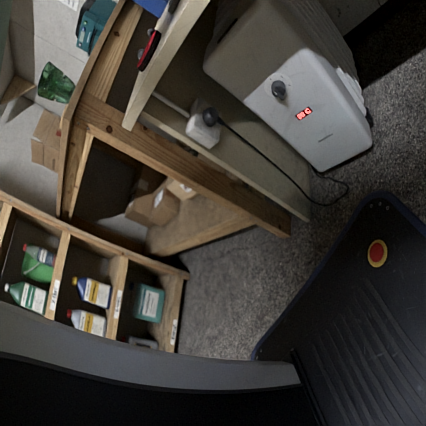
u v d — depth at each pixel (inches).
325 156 30.50
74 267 60.33
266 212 36.87
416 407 12.09
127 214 63.59
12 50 46.42
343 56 27.90
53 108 62.83
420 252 14.31
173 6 16.62
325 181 36.11
